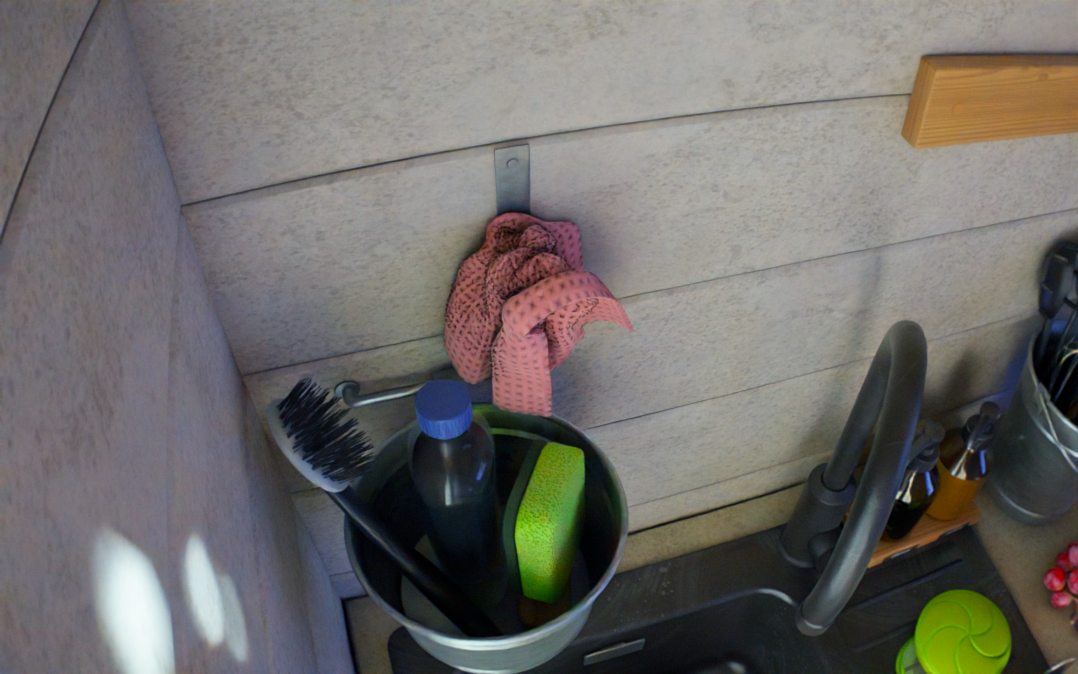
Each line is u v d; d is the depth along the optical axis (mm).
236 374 502
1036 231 666
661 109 468
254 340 503
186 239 419
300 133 414
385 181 451
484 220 491
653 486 767
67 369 215
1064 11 488
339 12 373
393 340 538
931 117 501
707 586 762
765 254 581
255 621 384
